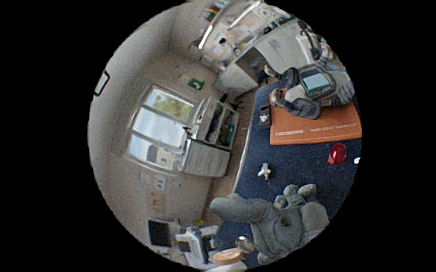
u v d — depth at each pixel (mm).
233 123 1778
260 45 619
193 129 1269
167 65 1165
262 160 303
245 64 1341
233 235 185
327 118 104
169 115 1388
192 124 1614
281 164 228
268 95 385
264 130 348
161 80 1153
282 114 272
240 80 1525
